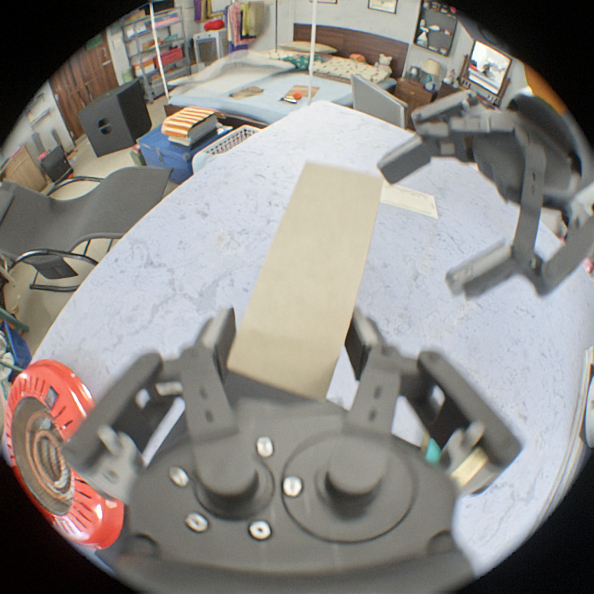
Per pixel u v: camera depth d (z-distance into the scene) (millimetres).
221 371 108
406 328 396
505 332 394
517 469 275
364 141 627
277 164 560
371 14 1377
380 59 1766
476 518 244
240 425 65
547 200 87
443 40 1245
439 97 1652
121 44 1546
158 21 1485
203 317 396
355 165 569
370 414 63
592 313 419
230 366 113
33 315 1208
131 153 1722
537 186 77
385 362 89
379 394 70
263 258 444
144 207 1123
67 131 1953
